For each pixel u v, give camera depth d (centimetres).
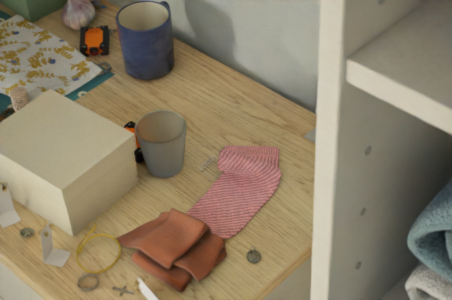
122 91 130.9
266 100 128.1
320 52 56.0
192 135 123.0
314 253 68.9
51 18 146.0
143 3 131.8
